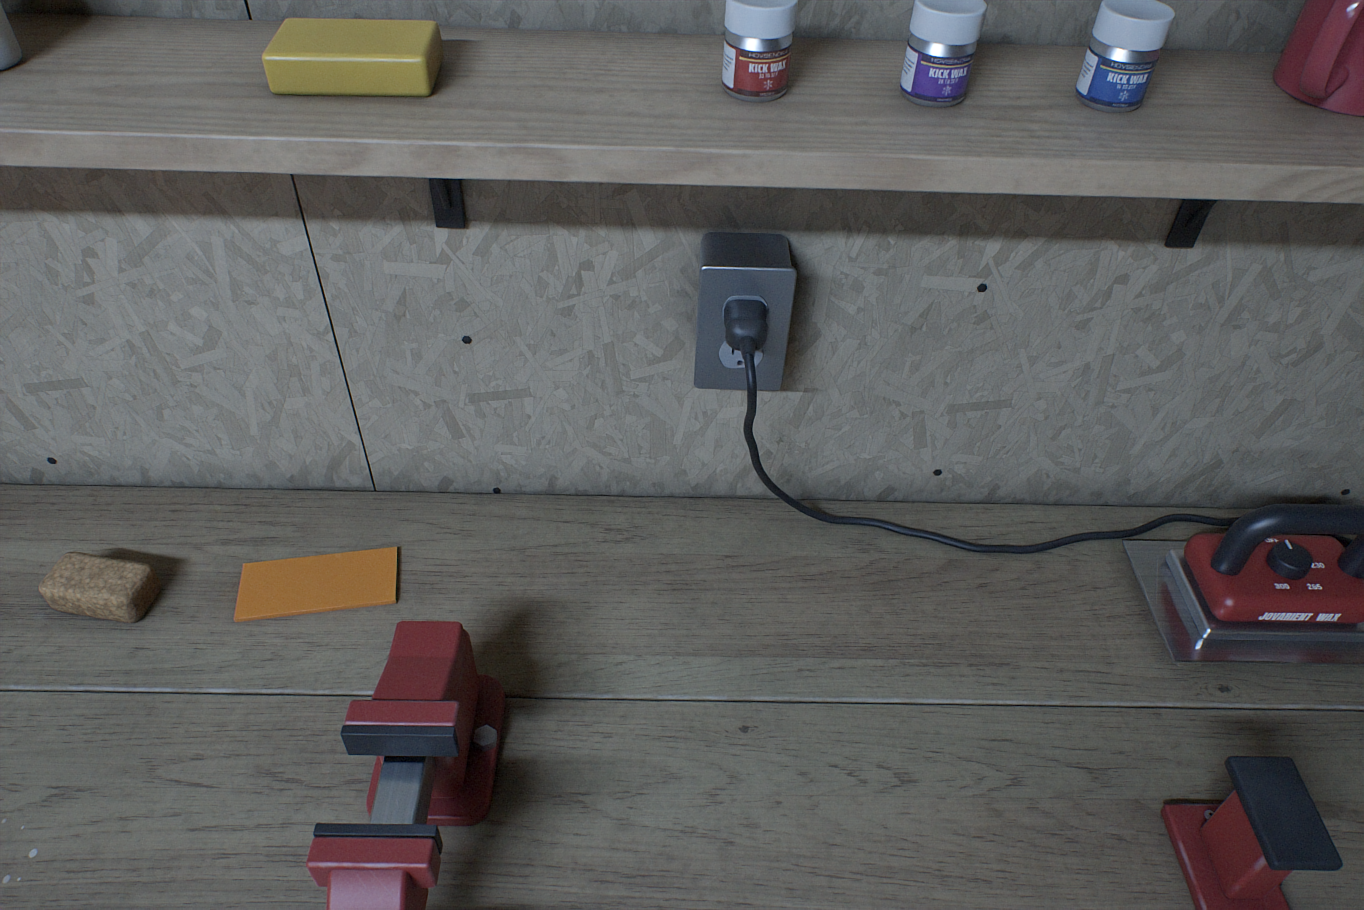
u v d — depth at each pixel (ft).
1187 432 2.919
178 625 2.667
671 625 2.719
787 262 2.354
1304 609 2.608
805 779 2.403
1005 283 2.551
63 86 1.819
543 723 2.490
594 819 2.313
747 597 2.798
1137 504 3.136
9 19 2.032
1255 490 3.093
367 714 2.031
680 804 2.347
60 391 2.794
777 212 2.405
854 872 2.243
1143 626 2.769
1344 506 2.538
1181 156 1.763
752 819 2.326
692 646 2.672
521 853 2.250
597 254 2.486
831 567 2.887
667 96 1.871
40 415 2.857
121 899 2.149
